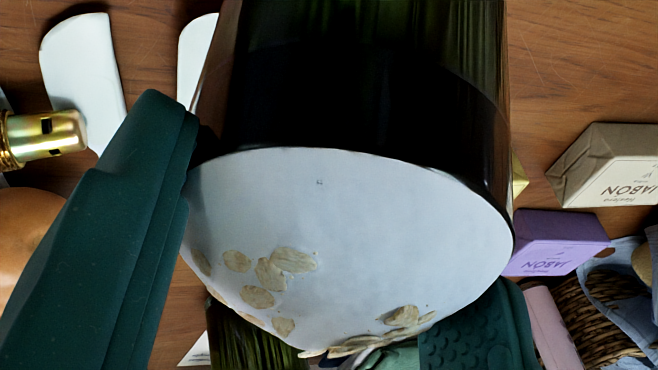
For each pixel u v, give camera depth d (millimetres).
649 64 356
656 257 522
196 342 552
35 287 72
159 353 556
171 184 94
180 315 497
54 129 253
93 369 70
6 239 269
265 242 104
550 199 477
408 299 111
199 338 546
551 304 597
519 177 377
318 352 128
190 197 109
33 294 71
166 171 95
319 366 654
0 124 246
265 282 107
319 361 688
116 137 106
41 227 281
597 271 625
